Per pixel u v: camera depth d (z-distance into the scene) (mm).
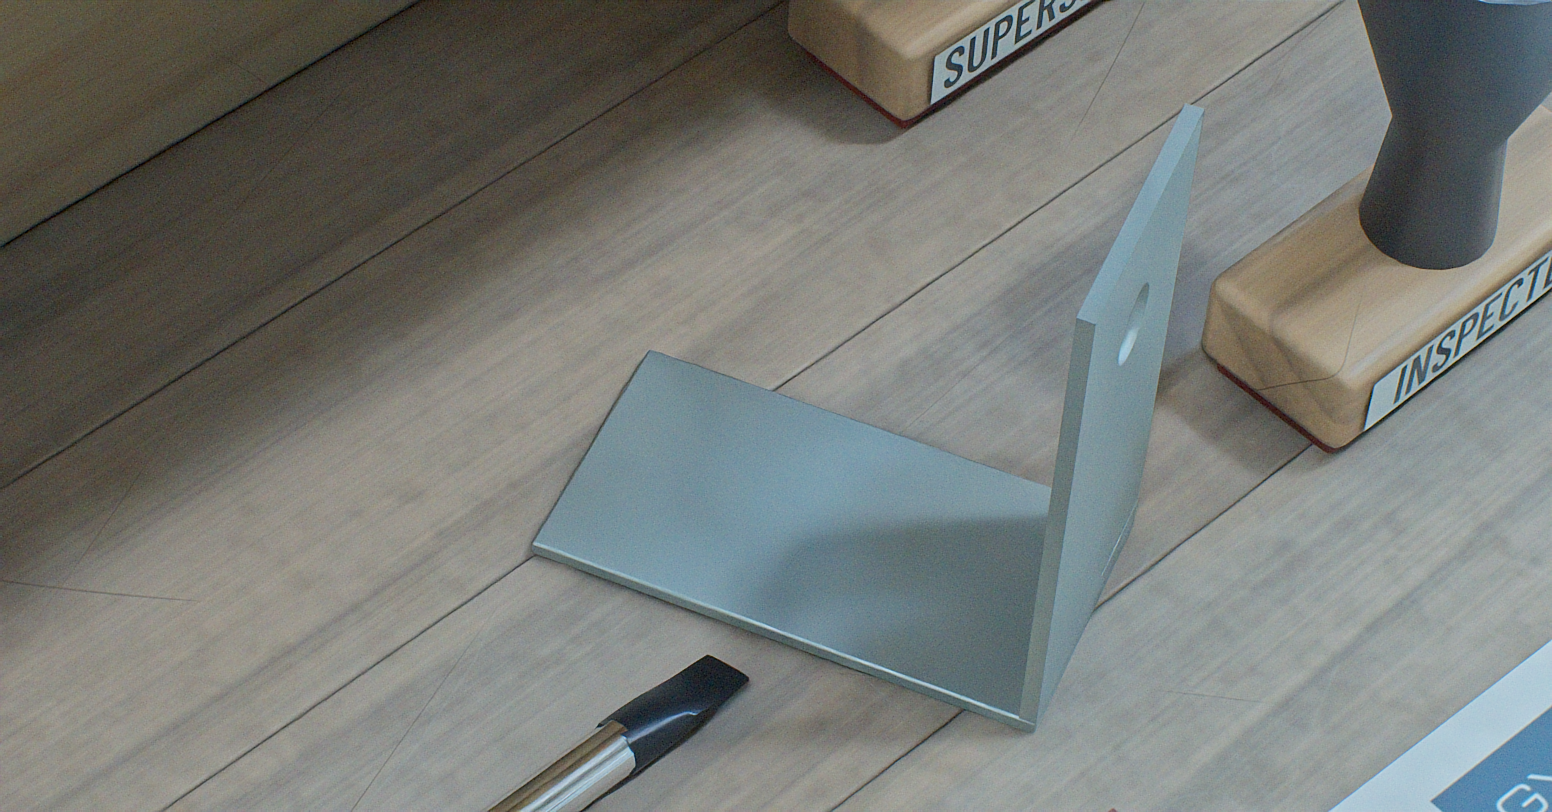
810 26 478
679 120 479
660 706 413
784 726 419
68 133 456
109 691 418
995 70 486
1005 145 478
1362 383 435
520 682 421
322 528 434
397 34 487
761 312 458
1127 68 487
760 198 470
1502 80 413
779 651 425
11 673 420
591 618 427
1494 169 437
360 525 435
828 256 464
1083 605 421
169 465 439
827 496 437
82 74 451
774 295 460
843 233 467
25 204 458
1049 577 399
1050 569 398
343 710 418
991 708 419
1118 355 388
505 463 441
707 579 429
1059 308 460
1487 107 420
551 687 421
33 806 408
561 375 450
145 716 416
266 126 475
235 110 477
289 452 441
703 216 468
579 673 422
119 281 458
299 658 422
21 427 442
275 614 426
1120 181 474
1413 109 426
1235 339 444
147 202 466
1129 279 379
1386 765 418
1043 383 452
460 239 464
